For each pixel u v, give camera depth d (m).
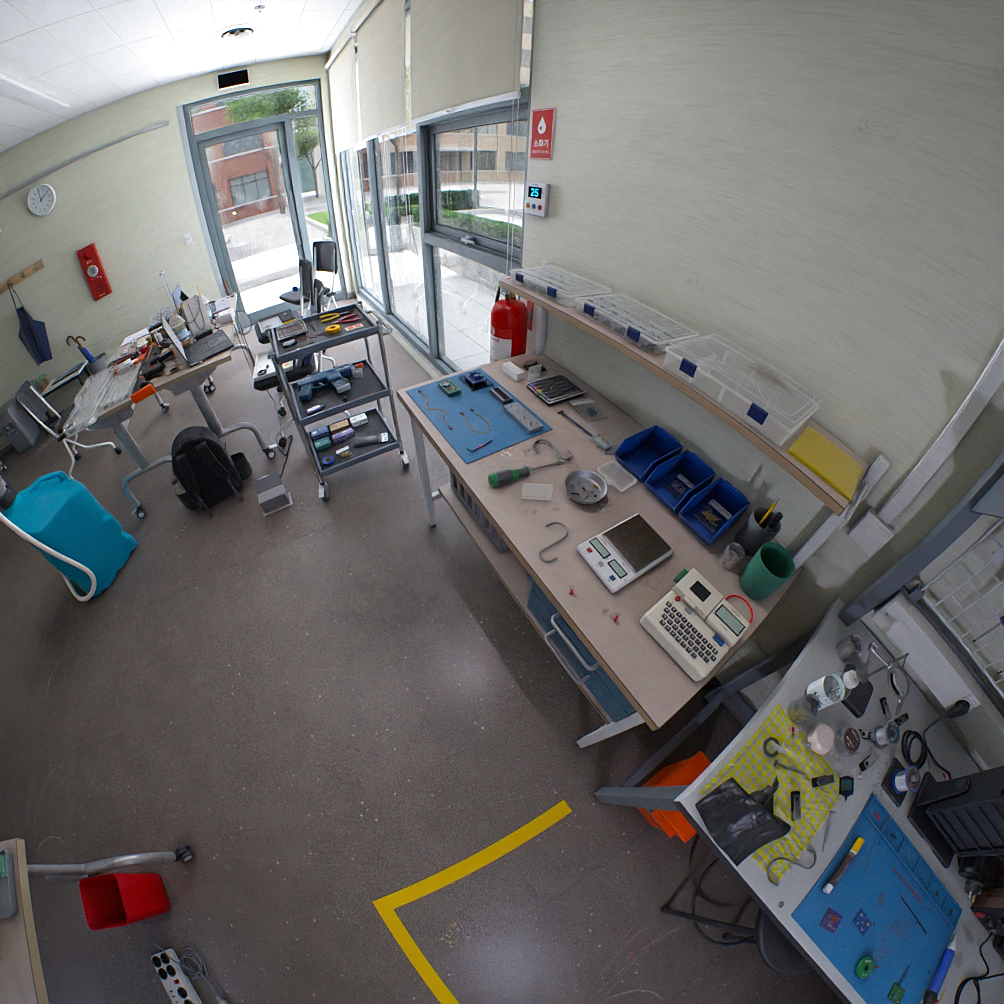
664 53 0.467
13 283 1.435
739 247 0.632
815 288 0.533
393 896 0.757
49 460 2.045
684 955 0.578
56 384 2.138
